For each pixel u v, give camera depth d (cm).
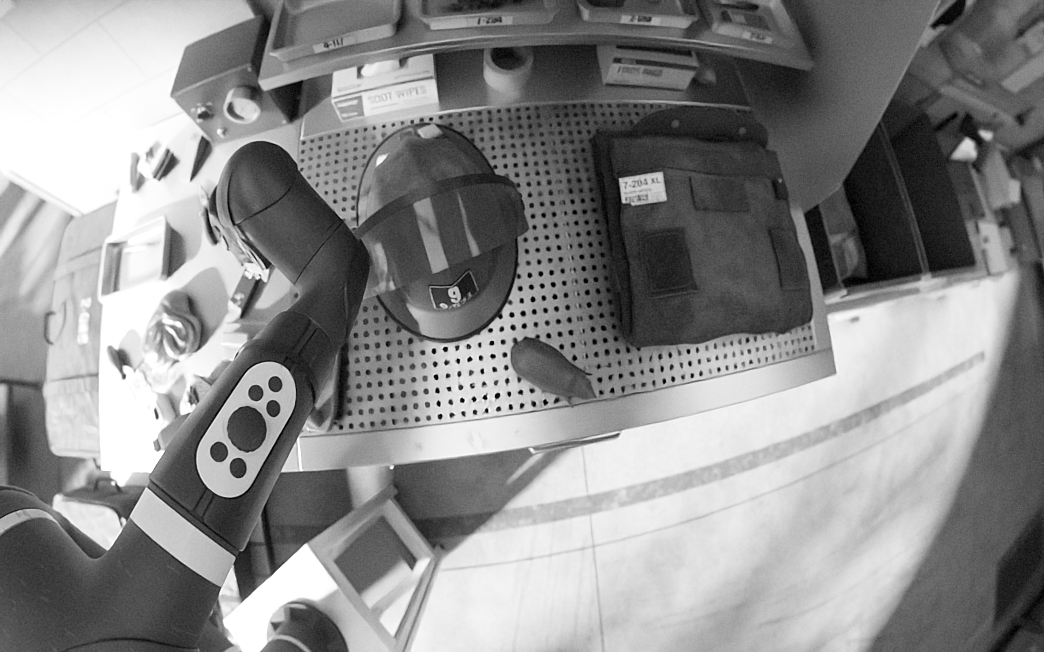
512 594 140.1
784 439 158.0
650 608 141.6
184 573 18.2
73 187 77.4
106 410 58.3
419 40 56.2
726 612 142.2
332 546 78.6
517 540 144.3
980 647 135.7
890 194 85.3
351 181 70.9
